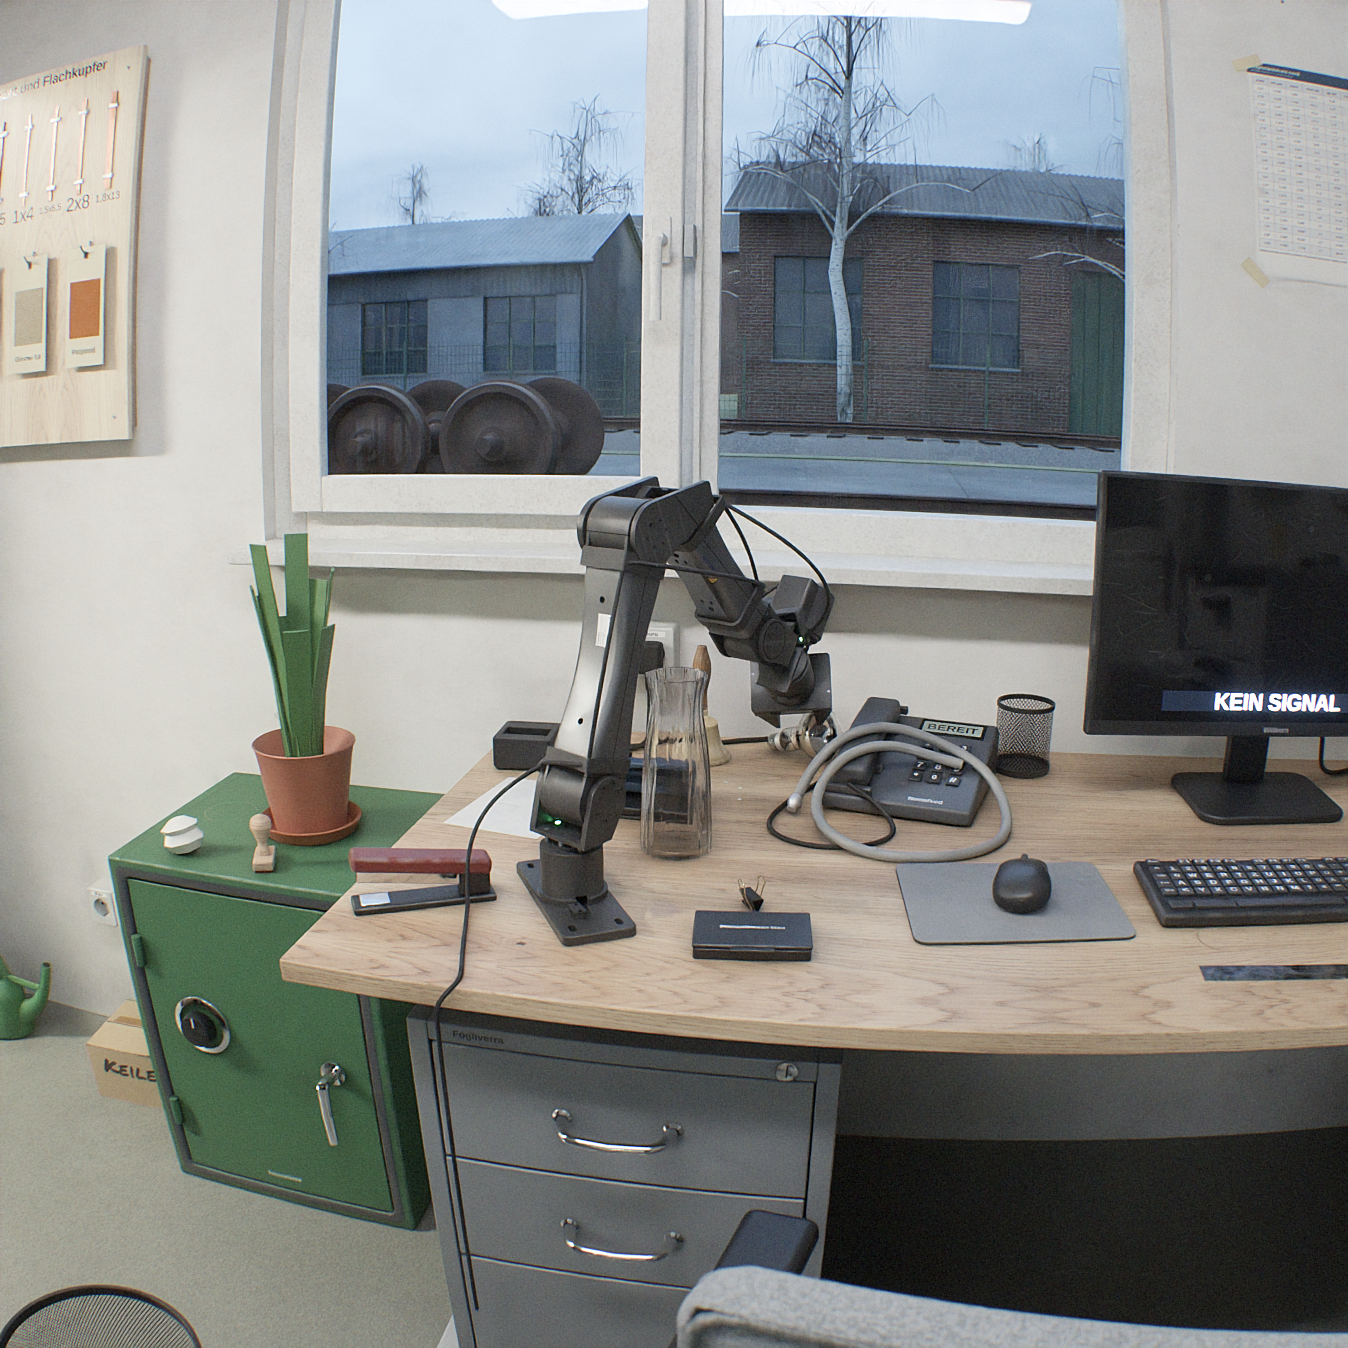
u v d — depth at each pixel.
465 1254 1.135
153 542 1.833
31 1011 1.954
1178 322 1.516
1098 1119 1.808
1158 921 1.105
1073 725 1.668
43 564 1.882
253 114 1.643
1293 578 1.344
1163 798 1.452
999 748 1.556
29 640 1.923
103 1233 1.457
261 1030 1.540
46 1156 1.615
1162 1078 1.774
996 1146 1.825
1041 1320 0.315
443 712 1.814
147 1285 1.364
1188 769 1.562
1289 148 1.423
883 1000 0.979
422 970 1.015
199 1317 1.322
